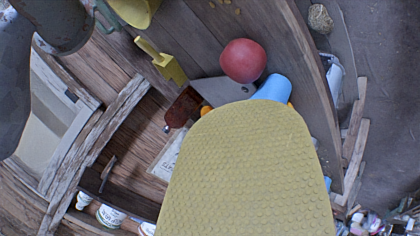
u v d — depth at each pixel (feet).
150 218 1.745
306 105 0.921
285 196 0.219
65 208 1.414
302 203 0.200
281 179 0.245
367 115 3.565
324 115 0.871
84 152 1.669
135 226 2.321
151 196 2.516
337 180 1.580
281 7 0.542
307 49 0.665
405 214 3.152
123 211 1.503
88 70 1.865
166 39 1.368
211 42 1.012
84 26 0.532
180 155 0.368
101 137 1.818
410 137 2.598
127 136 2.277
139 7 0.992
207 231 0.210
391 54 1.959
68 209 1.520
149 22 0.814
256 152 0.308
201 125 0.433
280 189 0.231
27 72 0.301
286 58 0.732
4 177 0.794
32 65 1.161
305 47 0.653
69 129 1.549
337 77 2.102
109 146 2.113
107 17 1.352
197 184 0.289
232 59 0.688
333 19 1.898
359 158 3.192
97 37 1.879
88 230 1.587
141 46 1.358
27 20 0.228
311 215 0.179
